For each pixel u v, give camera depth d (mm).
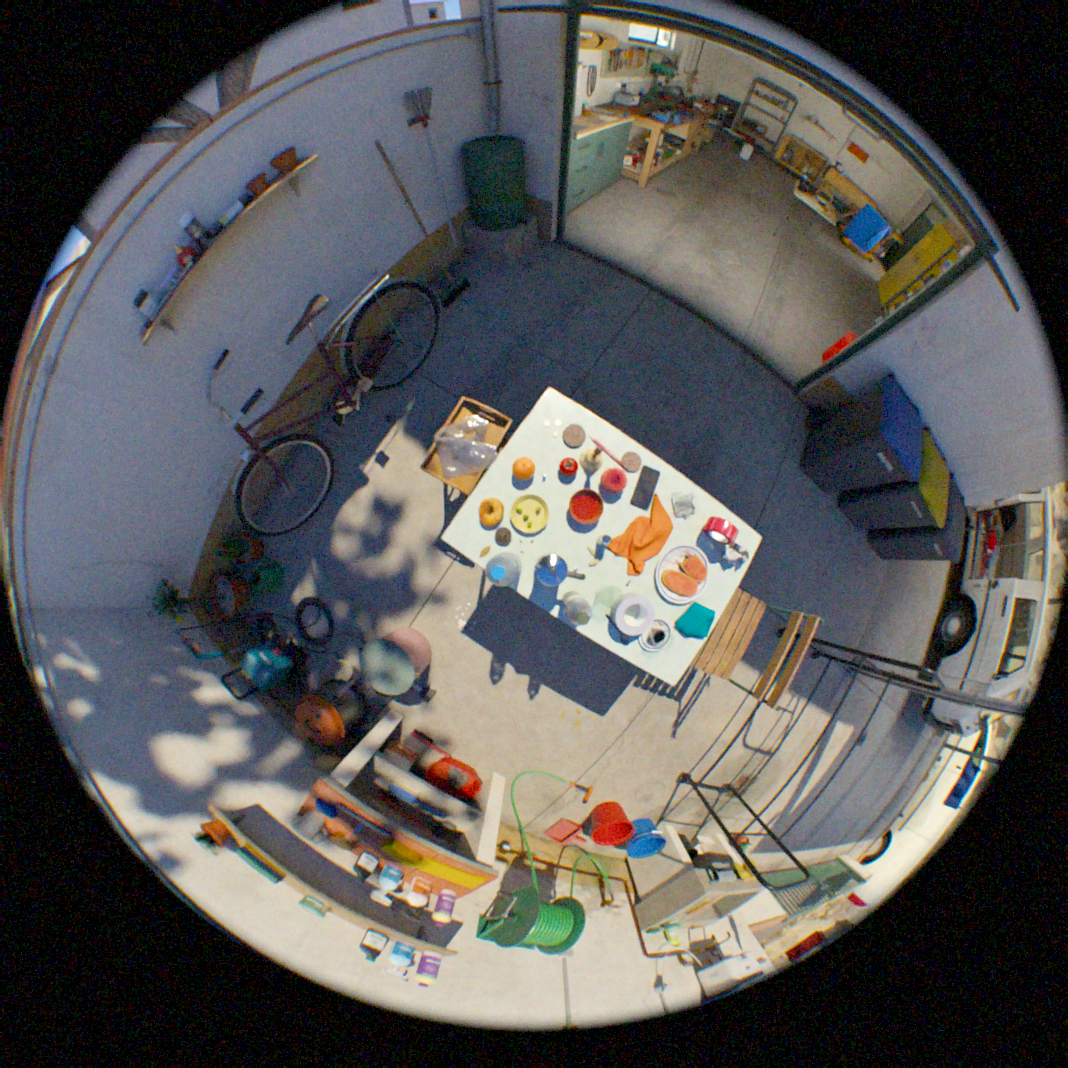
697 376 1987
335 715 1346
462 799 1496
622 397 1962
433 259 1927
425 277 2003
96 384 380
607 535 1026
